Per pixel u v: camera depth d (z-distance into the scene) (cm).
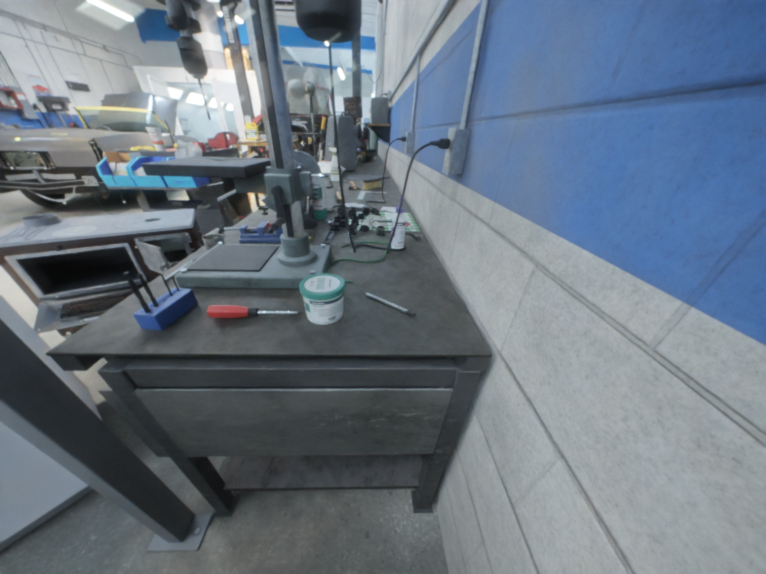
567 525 35.2
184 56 52.1
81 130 403.9
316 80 488.2
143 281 52.6
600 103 30.8
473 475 65.7
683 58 22.7
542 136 40.9
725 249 19.9
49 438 50.6
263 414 61.8
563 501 35.9
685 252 22.4
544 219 40.3
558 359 37.1
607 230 29.7
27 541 87.7
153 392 56.3
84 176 354.2
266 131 59.6
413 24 160.0
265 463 98.4
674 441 23.1
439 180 99.1
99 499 98.2
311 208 140.6
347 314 62.6
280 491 102.0
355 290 72.3
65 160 343.8
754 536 18.3
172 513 83.1
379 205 160.9
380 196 184.8
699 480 21.4
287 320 59.9
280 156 61.0
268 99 55.1
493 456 55.6
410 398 59.7
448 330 58.5
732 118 19.6
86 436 57.2
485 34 61.2
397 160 238.7
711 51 20.9
